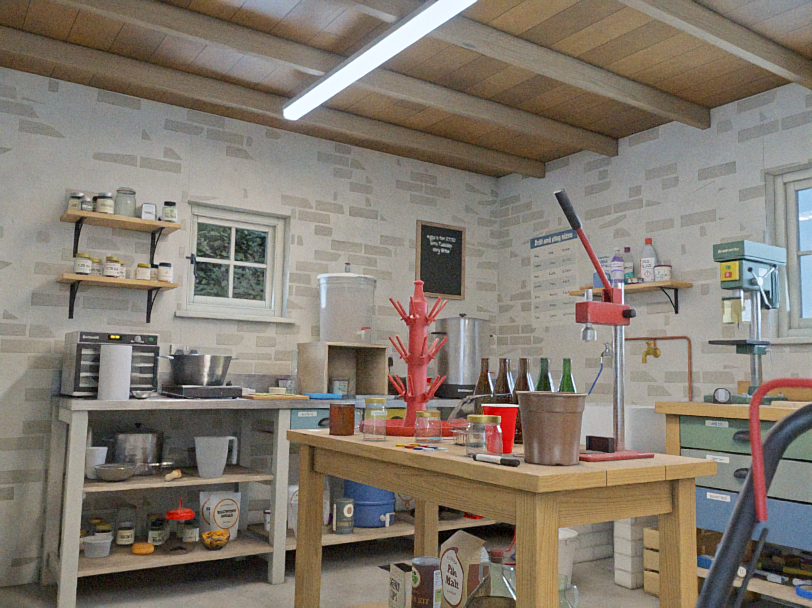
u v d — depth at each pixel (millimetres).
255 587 3314
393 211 4585
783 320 3409
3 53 3018
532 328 4705
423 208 4720
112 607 2994
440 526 3929
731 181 3601
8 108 3395
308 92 3294
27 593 3154
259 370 4000
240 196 4014
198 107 3863
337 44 3088
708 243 3682
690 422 2999
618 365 1832
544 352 4598
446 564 2256
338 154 4388
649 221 3997
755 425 653
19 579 3280
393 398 3804
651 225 3983
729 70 3261
